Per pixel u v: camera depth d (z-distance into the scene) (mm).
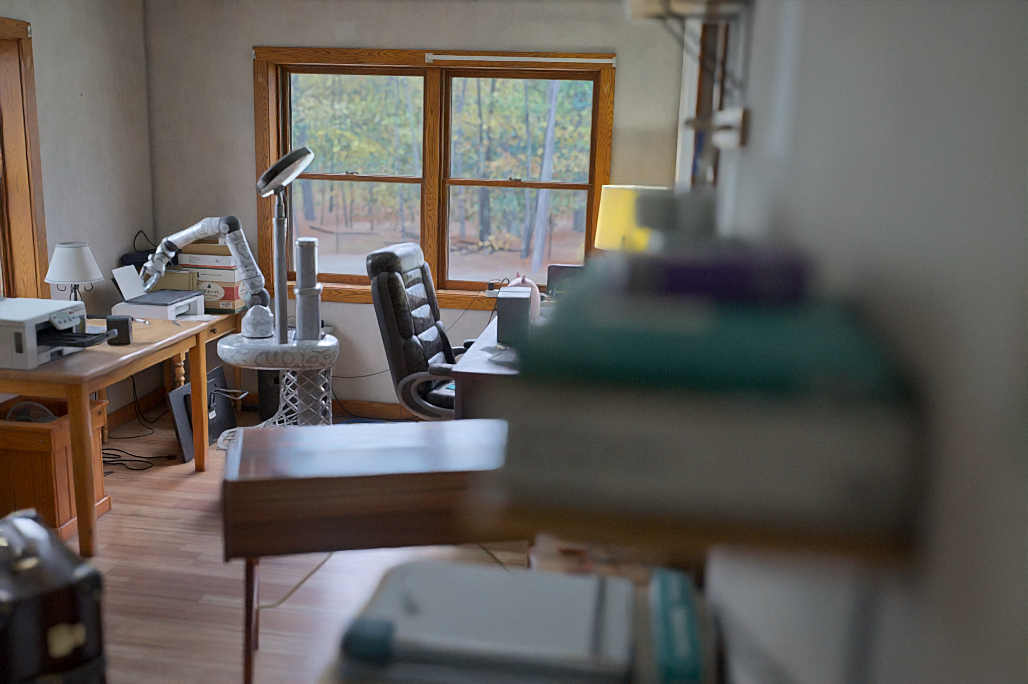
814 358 545
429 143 5338
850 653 685
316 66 5372
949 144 535
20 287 4541
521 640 1468
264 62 5276
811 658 818
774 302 695
